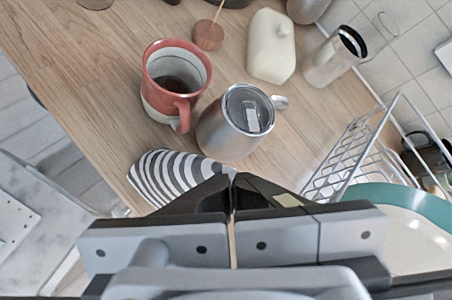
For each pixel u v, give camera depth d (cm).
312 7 47.0
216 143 27.9
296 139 42.3
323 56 42.5
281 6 53.0
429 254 23.2
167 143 32.8
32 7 30.4
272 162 38.7
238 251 6.0
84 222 61.7
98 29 33.5
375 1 45.1
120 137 30.4
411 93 51.1
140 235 5.9
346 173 42.1
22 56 28.2
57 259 56.7
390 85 53.4
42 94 28.0
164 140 32.7
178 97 25.6
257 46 39.7
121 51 34.0
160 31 37.7
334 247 6.0
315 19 50.6
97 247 6.0
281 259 6.1
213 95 38.0
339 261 6.0
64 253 57.7
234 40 43.5
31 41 29.2
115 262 6.1
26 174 59.2
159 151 27.7
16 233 54.0
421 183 55.2
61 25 31.4
